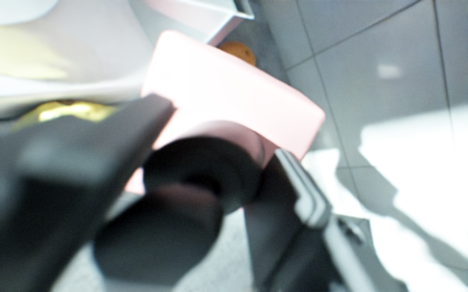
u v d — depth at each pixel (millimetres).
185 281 222
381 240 497
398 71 319
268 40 403
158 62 65
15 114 137
